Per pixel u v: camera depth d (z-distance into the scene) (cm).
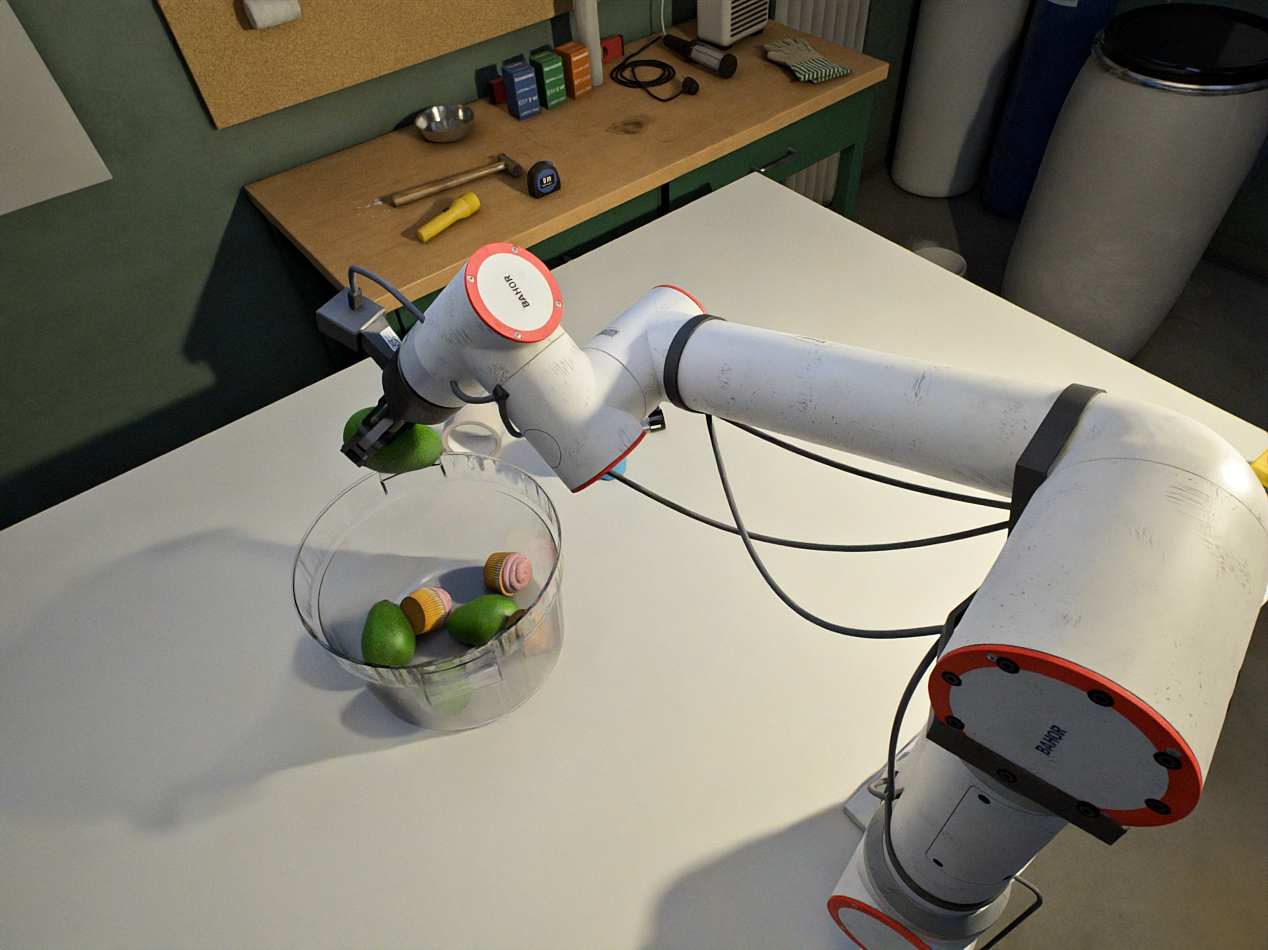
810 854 91.0
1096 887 167.7
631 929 86.9
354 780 99.0
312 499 129.3
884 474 127.0
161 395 214.0
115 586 119.9
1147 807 36.8
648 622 111.5
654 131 205.0
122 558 123.3
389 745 101.7
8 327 183.5
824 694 103.3
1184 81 195.8
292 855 93.7
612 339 65.3
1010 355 143.6
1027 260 248.1
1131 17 217.1
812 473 127.8
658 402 67.5
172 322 205.0
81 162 162.5
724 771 97.5
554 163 196.7
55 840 96.3
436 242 176.4
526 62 225.4
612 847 92.4
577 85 216.5
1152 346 274.3
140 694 108.1
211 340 213.9
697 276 163.8
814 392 57.0
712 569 116.7
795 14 269.3
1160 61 196.8
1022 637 35.9
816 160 230.7
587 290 162.5
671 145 199.8
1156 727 33.1
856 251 166.7
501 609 106.1
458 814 95.7
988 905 63.5
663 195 203.7
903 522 120.6
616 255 170.0
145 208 186.8
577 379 61.4
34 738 104.9
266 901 90.6
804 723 100.9
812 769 97.1
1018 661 35.7
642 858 91.5
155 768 101.4
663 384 65.6
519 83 205.8
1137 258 225.7
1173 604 35.9
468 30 207.5
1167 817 36.4
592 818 94.6
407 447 81.8
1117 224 220.8
